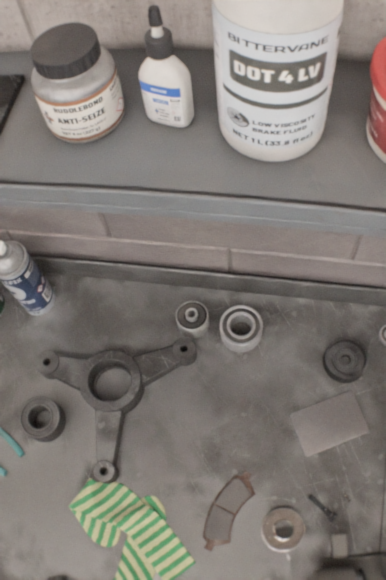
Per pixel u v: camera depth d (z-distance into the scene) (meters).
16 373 0.939
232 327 0.944
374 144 0.424
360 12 0.436
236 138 0.427
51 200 0.434
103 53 0.423
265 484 0.822
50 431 0.851
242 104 0.385
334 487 0.810
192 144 0.451
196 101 0.473
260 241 0.836
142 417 0.887
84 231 0.888
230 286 0.955
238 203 0.400
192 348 0.893
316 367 0.899
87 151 0.458
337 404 0.860
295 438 0.850
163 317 0.963
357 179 0.422
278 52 0.328
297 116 0.385
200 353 0.928
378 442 0.833
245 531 0.793
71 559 0.792
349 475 0.815
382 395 0.867
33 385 0.926
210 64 0.494
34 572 0.785
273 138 0.406
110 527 0.808
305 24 0.310
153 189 0.433
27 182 0.449
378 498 0.794
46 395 0.917
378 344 0.906
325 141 0.442
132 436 0.874
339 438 0.835
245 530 0.793
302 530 0.769
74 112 0.425
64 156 0.458
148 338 0.948
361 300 0.927
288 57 0.332
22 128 0.479
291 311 0.947
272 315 0.947
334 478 0.816
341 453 0.832
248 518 0.801
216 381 0.904
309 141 0.422
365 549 0.762
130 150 0.454
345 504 0.796
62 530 0.813
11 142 0.472
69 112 0.424
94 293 0.996
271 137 0.405
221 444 0.857
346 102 0.460
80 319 0.975
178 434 0.870
